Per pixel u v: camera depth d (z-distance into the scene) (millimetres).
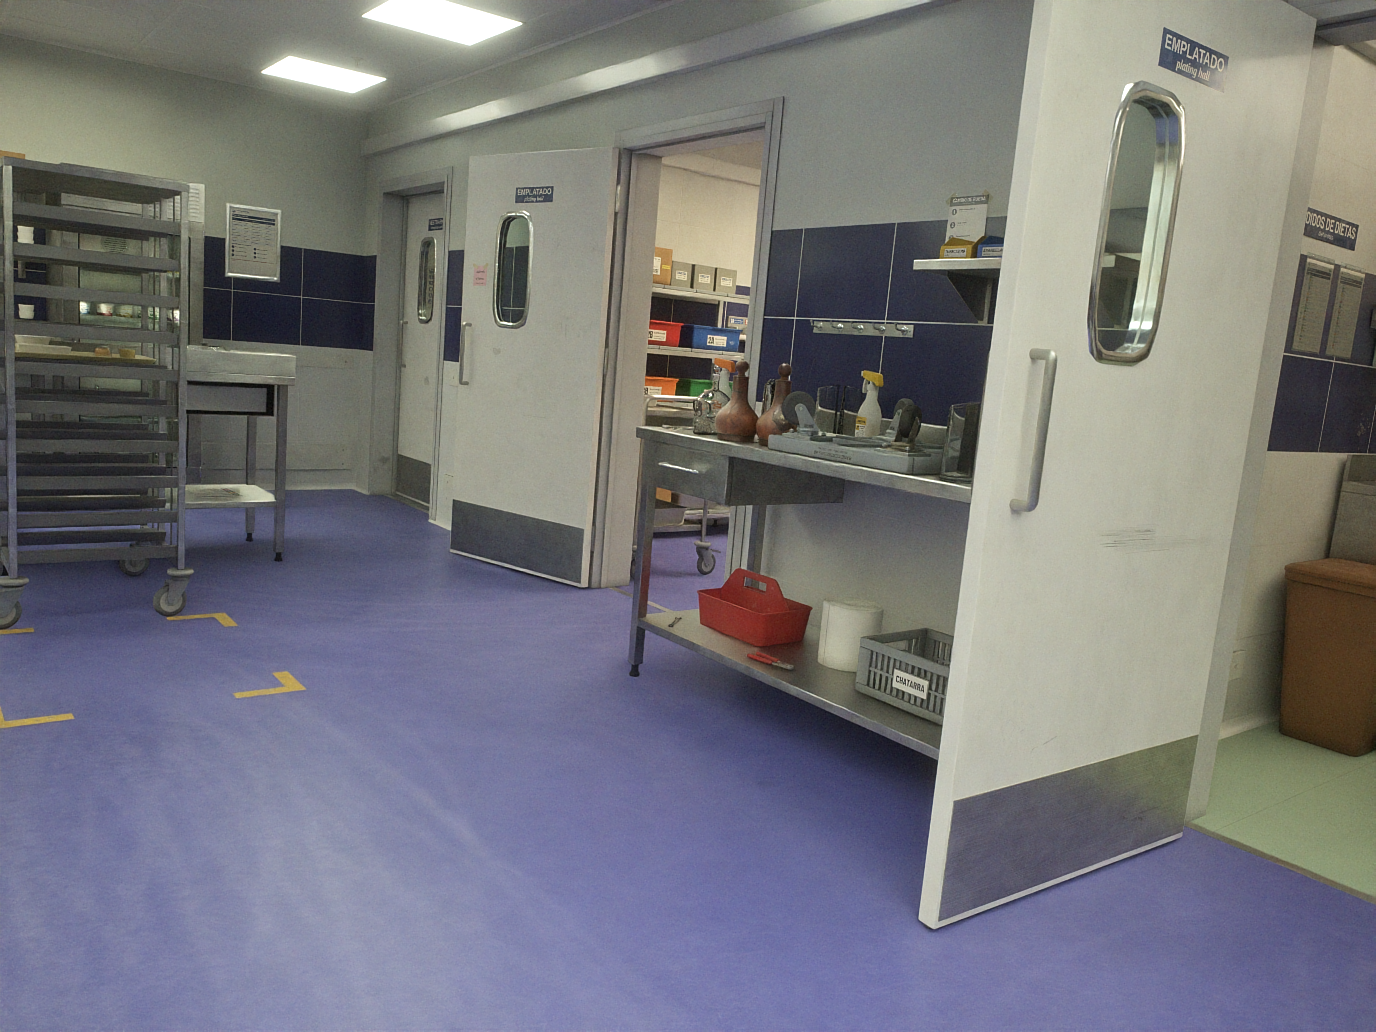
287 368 4936
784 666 3248
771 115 3967
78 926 1973
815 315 3825
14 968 1833
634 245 4885
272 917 2056
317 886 2183
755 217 7117
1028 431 2089
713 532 6993
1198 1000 2039
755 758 3087
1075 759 2395
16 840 2266
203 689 3272
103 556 3872
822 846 2558
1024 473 2105
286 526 5974
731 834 2582
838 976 2018
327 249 7189
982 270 2994
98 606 4076
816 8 3711
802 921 2206
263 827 2417
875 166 3578
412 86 6432
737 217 7024
